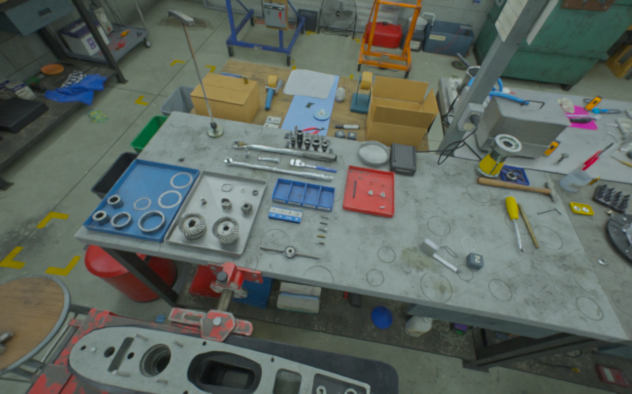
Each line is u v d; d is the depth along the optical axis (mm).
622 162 1374
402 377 1558
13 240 1869
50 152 2327
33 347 968
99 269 1368
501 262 1010
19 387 1434
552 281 980
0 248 1834
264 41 3716
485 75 1027
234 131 1316
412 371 1579
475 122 1078
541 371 1505
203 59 3344
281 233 1015
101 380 629
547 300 938
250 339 763
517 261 1017
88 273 1773
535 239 1062
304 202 1067
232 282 890
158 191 1080
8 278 1730
